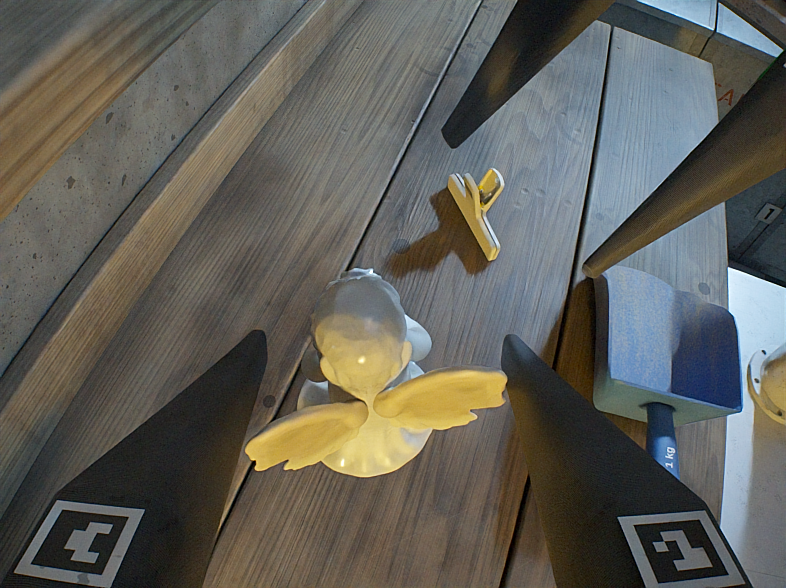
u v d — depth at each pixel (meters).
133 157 0.505
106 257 0.485
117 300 0.516
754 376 0.744
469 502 0.484
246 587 0.425
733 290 0.840
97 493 0.079
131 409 0.494
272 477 0.478
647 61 0.910
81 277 0.471
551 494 0.098
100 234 0.495
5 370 0.420
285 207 0.642
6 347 0.414
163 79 0.505
